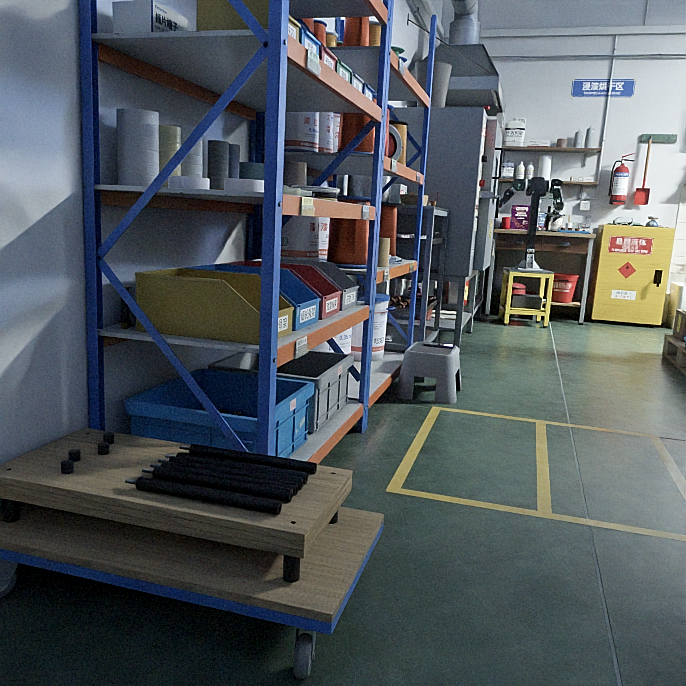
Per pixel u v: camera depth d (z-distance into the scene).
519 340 4.765
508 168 6.168
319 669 1.177
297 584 1.178
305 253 2.582
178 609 1.331
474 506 1.899
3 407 1.392
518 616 1.372
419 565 1.554
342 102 2.130
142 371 1.895
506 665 1.216
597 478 2.168
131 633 1.248
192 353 2.174
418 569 1.536
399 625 1.319
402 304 3.603
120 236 1.559
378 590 1.440
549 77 6.079
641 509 1.942
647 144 5.950
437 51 5.089
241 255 2.464
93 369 1.637
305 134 2.491
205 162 2.123
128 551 1.259
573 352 4.409
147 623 1.281
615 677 1.200
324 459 2.203
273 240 1.445
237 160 2.086
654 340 5.106
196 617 1.308
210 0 1.446
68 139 1.497
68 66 1.473
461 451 2.355
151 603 1.347
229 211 2.266
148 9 1.495
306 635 1.155
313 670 1.174
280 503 1.202
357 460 2.211
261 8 1.415
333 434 2.105
